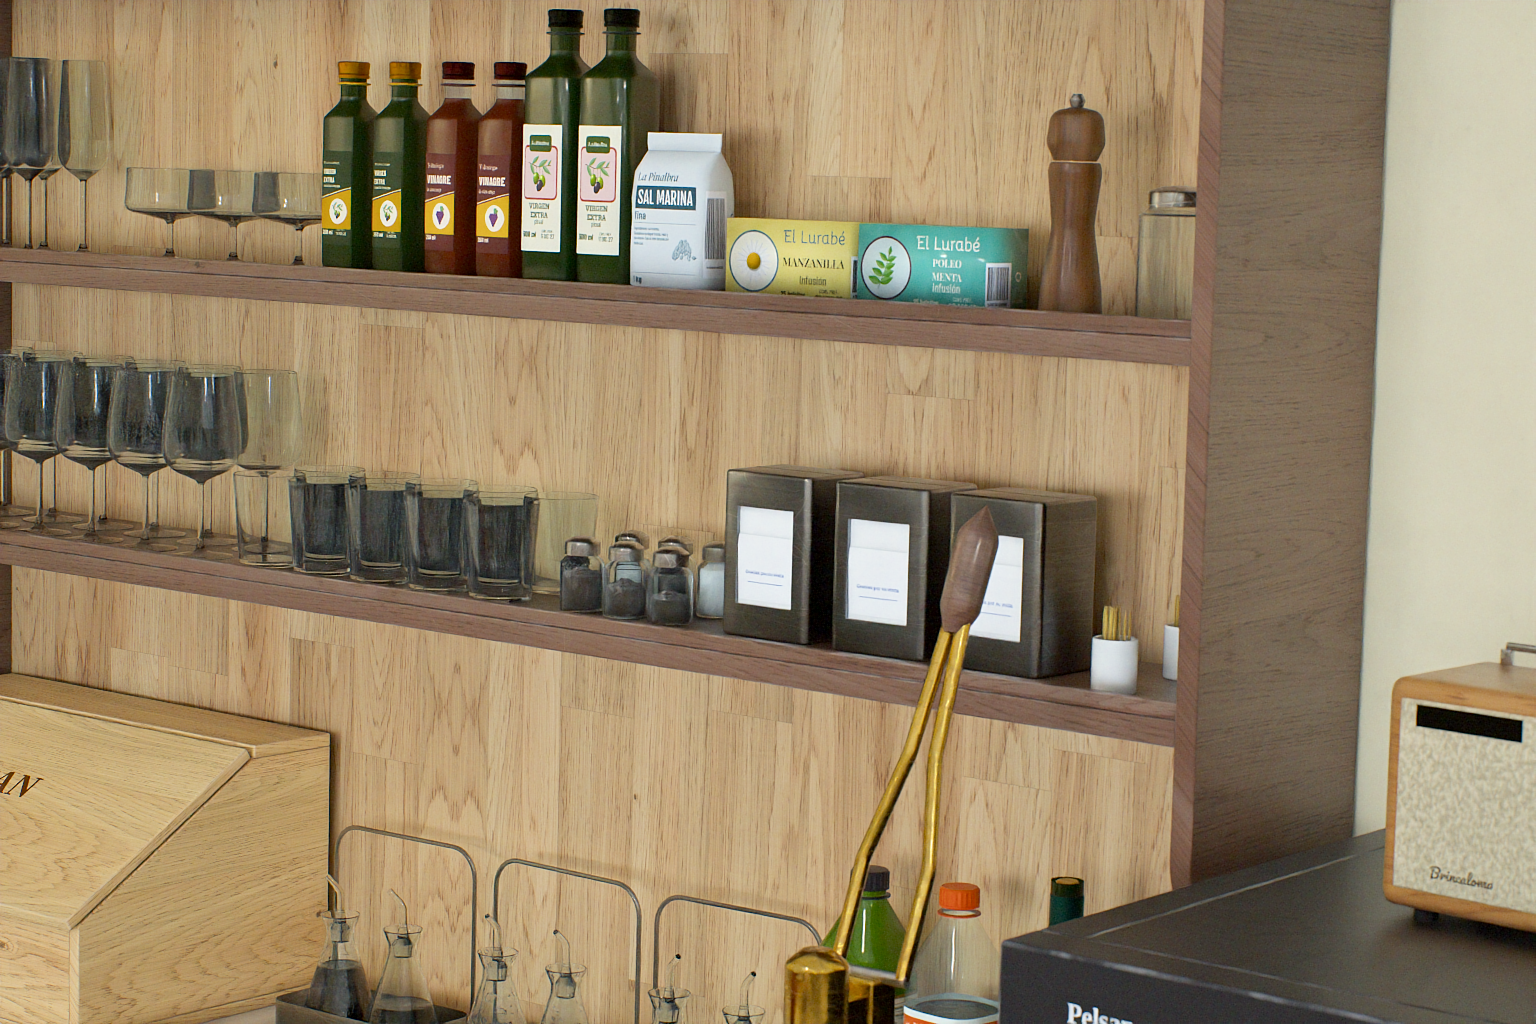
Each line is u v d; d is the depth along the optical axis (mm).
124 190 3686
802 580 2901
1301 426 2633
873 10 3007
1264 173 2554
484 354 3348
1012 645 2761
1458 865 2304
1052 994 2227
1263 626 2614
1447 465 2691
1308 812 2698
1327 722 2710
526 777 3351
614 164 3063
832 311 2752
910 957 2448
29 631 3846
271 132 3527
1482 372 2665
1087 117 2716
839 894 3102
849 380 3053
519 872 3366
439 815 3435
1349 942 2271
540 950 3355
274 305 3542
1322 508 2672
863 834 3079
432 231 3232
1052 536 2747
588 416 3264
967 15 2941
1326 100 2618
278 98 3516
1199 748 2554
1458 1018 2075
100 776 3458
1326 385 2659
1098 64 2856
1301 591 2657
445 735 3421
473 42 3329
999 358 2944
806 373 3085
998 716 2672
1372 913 2361
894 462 3026
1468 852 2298
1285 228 2586
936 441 2994
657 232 3012
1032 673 2750
